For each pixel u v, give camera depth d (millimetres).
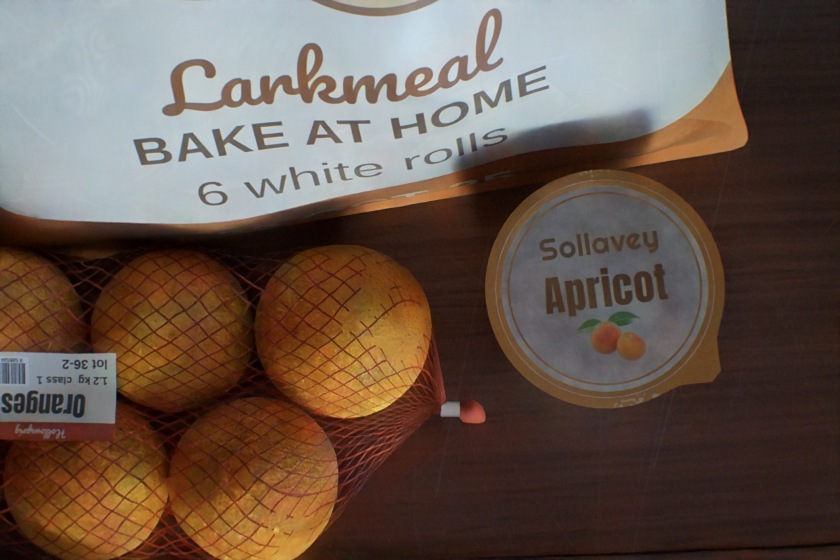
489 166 567
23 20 490
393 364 563
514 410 603
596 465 599
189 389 569
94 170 534
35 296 564
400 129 521
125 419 572
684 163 612
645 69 537
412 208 614
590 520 597
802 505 594
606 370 536
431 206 613
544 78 526
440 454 602
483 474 600
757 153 611
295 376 564
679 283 539
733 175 611
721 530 594
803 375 600
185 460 562
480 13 493
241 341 575
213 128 520
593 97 539
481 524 598
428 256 611
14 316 564
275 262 595
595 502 598
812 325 602
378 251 612
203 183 539
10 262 573
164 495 576
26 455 555
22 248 582
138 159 529
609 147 566
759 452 597
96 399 559
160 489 572
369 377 561
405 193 575
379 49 493
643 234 541
